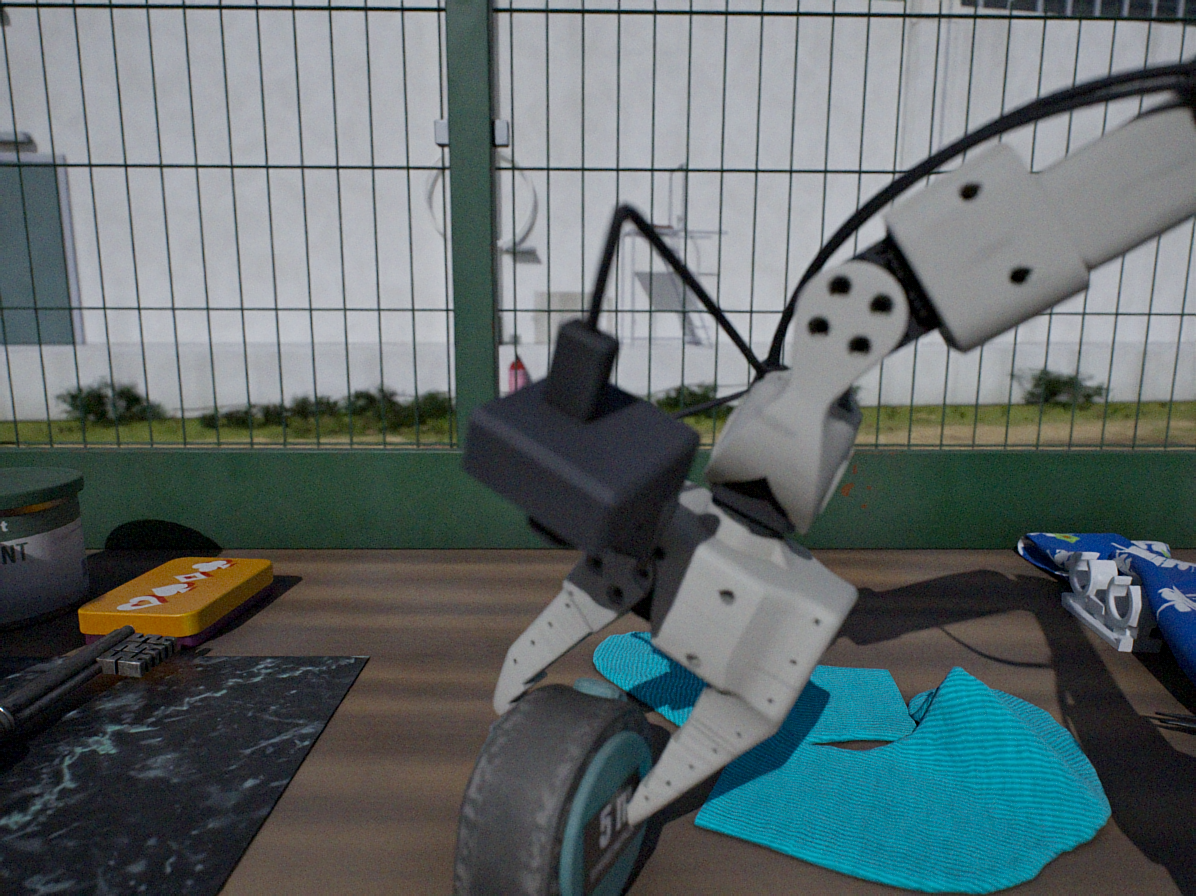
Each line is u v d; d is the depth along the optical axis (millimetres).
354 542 615
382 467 605
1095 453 613
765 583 193
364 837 278
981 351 1171
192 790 302
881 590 532
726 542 207
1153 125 152
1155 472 617
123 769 316
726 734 214
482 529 615
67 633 453
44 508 464
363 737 343
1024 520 622
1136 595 429
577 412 155
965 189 170
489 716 362
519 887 207
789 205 1130
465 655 427
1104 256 158
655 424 162
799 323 178
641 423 161
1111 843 277
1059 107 155
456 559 594
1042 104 158
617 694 250
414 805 296
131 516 609
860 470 612
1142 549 566
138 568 569
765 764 317
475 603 504
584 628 232
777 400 182
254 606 496
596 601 216
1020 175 159
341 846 273
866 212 187
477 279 1113
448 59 1062
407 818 288
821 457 181
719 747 216
